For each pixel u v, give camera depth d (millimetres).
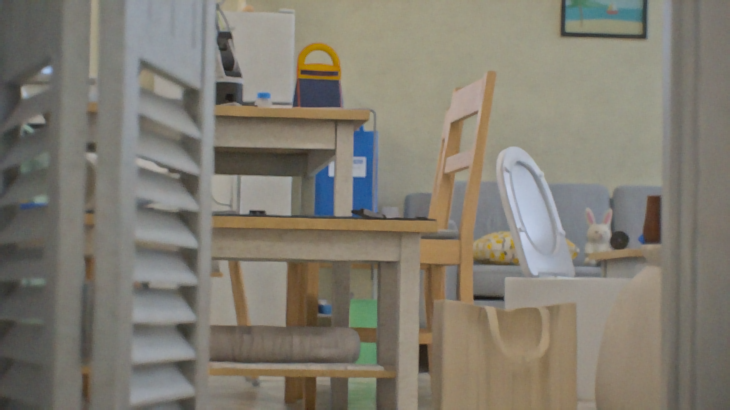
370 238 4151
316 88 5131
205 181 2081
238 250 4117
